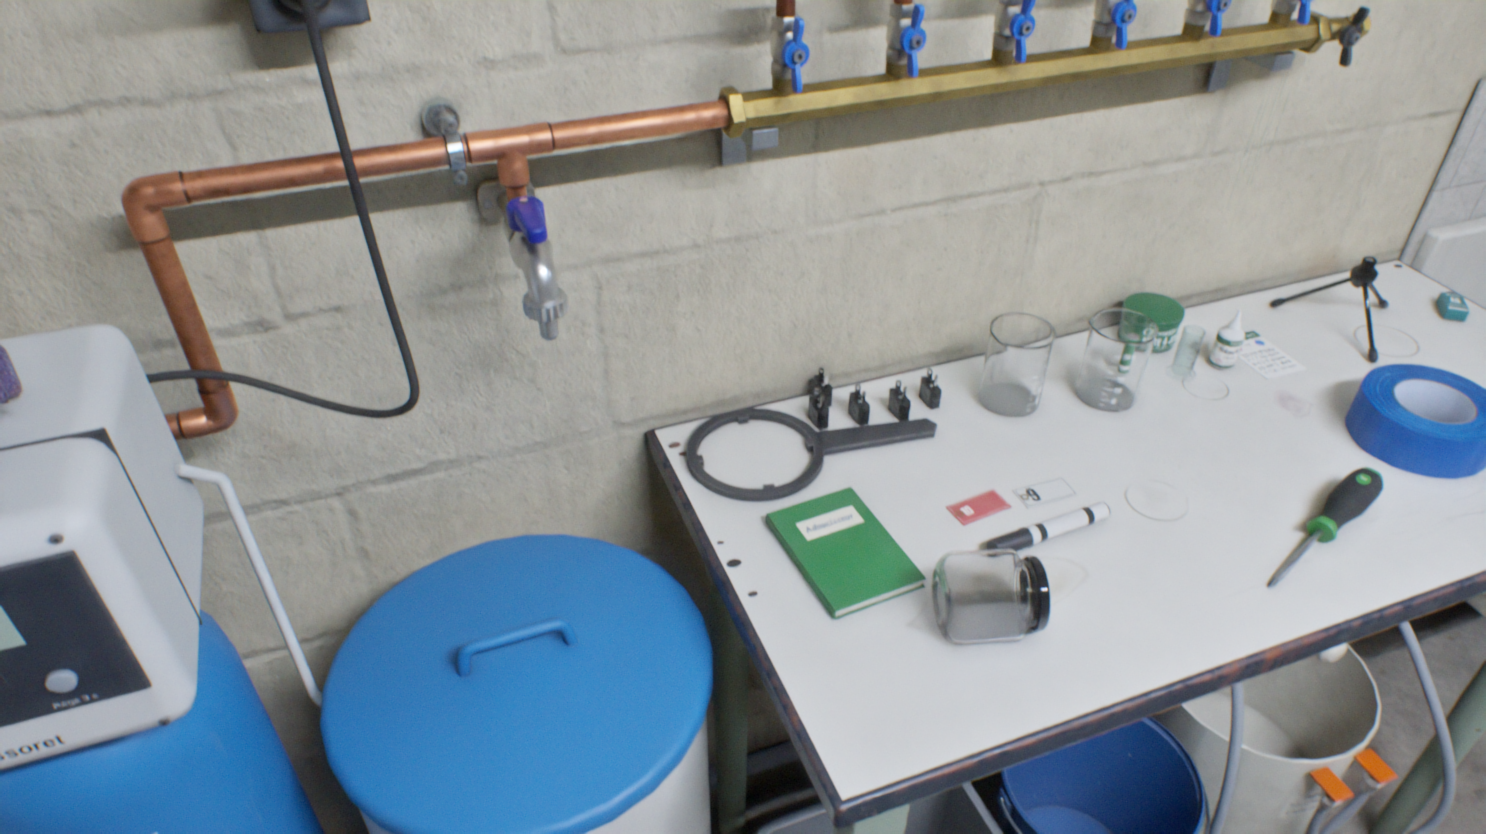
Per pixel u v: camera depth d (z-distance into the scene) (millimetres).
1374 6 1161
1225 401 1172
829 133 999
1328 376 1212
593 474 1142
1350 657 1585
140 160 785
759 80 936
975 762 802
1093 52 949
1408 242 1433
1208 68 1127
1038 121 1084
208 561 1025
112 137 770
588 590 1009
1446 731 1405
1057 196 1155
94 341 692
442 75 832
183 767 759
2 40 712
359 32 791
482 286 956
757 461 1080
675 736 885
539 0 826
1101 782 1595
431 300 945
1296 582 952
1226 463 1086
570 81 874
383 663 939
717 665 1288
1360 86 1228
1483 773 1713
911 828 1566
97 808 723
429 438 1034
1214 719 1780
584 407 1082
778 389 1168
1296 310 1328
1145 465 1082
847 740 814
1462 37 1242
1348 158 1294
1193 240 1279
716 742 1407
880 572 941
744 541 987
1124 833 1591
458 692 908
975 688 854
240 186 741
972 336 1232
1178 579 954
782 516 998
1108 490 1050
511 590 1006
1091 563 969
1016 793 1599
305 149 827
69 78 739
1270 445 1110
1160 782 1499
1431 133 1323
